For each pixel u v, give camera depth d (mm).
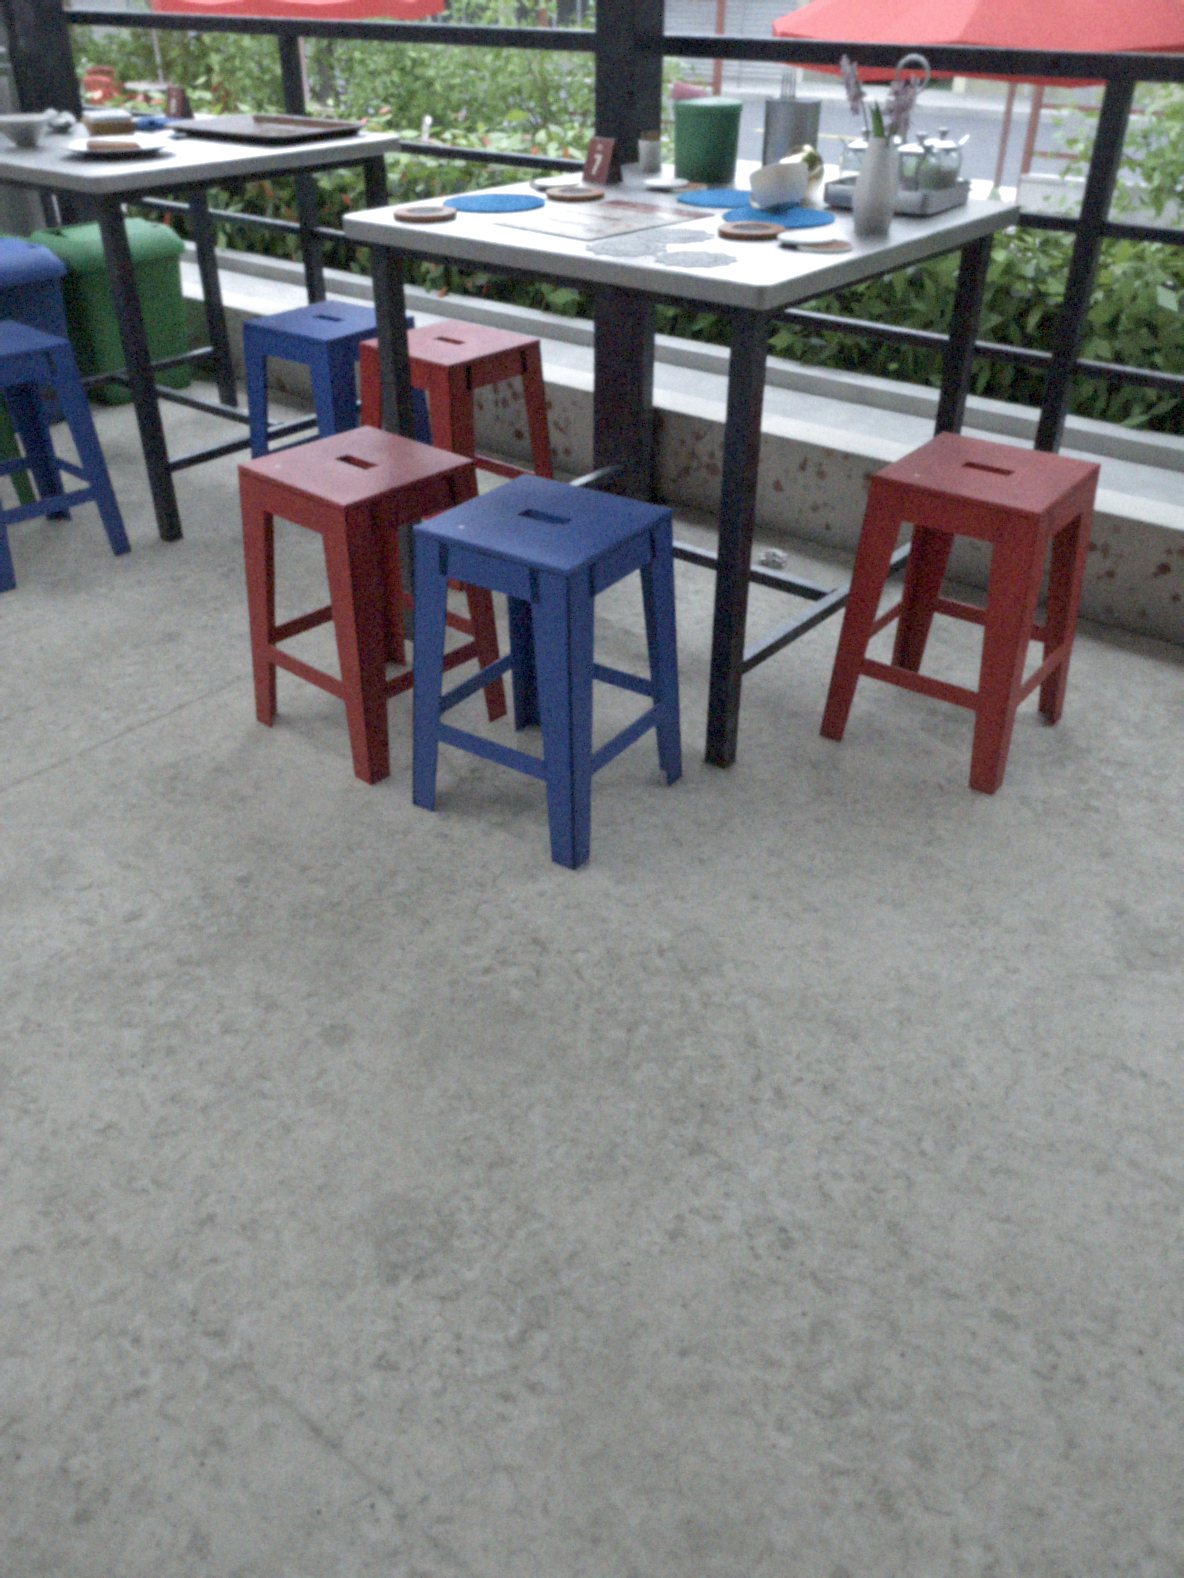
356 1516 1065
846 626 2014
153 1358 1185
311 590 2611
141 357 2609
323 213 5045
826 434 2762
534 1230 1304
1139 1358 1185
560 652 1658
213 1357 1186
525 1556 1039
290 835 1887
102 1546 1046
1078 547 1959
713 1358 1185
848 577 2663
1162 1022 1556
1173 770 2035
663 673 1879
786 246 1798
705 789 1990
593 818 1923
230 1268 1266
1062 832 1892
